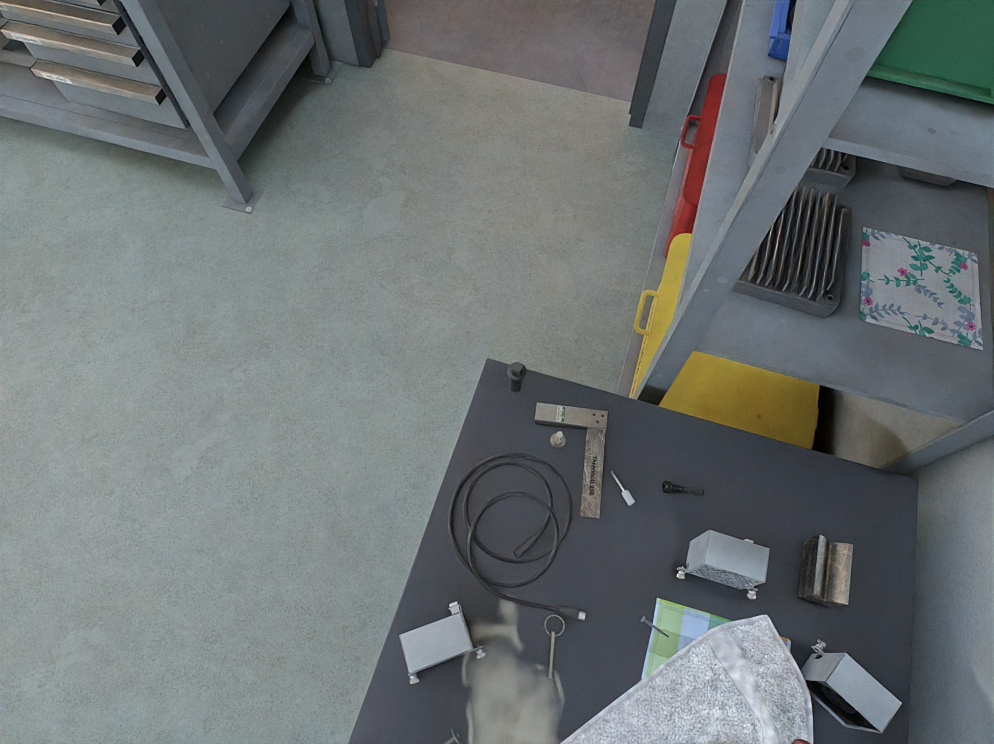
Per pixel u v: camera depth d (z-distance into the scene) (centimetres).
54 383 178.0
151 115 177.4
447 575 79.0
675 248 149.9
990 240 97.5
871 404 121.9
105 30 147.0
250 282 192.4
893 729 71.5
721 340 86.4
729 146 101.5
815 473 84.5
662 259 181.5
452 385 177.6
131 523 161.1
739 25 115.4
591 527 81.5
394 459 168.4
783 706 69.8
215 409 174.6
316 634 149.9
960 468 89.3
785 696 70.3
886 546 80.4
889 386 83.4
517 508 82.6
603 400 89.1
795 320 87.7
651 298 175.9
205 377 178.7
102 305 189.0
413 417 173.5
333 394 176.5
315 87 228.3
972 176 50.3
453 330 185.1
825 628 76.2
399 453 169.1
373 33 225.2
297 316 187.2
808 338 86.5
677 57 191.3
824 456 85.5
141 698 143.9
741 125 103.5
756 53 111.0
